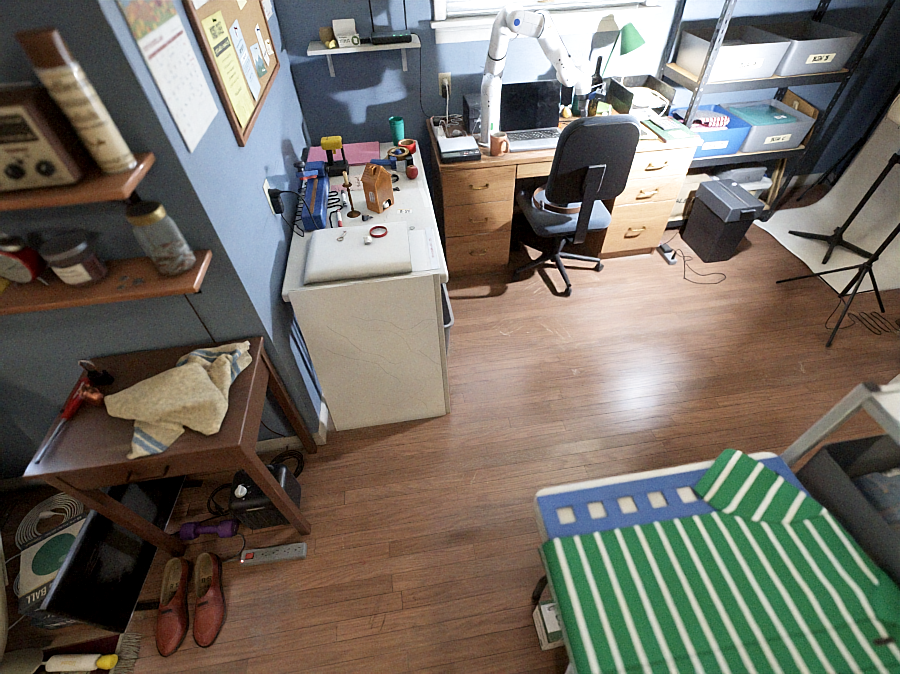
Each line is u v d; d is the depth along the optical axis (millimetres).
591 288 2567
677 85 2647
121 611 1389
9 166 770
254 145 1500
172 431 1127
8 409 1454
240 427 1135
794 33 2492
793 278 2447
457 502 1699
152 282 1030
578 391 2051
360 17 2161
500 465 1802
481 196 2262
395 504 1701
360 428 1946
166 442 1105
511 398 2035
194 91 1073
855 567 834
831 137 3081
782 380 2061
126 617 1408
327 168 1914
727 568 843
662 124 2292
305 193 1815
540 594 1407
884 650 747
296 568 1550
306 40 2195
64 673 1352
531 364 2175
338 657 1366
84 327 1257
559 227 2242
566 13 2250
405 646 1381
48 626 1410
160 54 933
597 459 1808
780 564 845
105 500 1251
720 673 732
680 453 1815
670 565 850
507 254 2568
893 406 814
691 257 2740
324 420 1923
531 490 1724
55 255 952
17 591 1521
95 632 1433
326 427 1943
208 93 1155
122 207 1022
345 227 1666
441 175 2164
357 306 1537
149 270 1063
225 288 1234
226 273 1198
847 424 1887
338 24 2072
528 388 2072
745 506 925
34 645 1412
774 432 1870
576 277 2642
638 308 2435
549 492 969
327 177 1957
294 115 2198
